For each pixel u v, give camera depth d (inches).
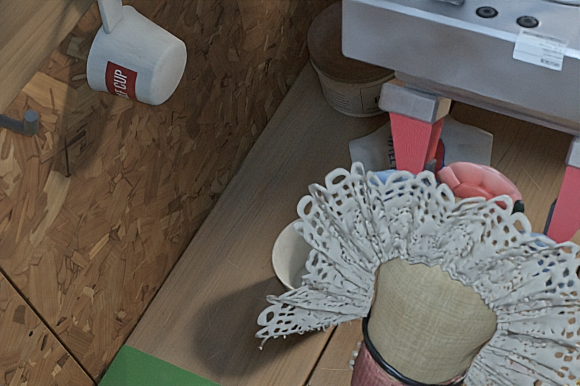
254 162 38.15
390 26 11.13
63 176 27.81
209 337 33.80
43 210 27.46
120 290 33.15
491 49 10.60
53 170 27.27
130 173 31.19
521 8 10.77
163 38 26.40
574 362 13.24
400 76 14.18
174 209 34.84
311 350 32.86
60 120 26.79
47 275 28.74
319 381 32.13
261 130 39.56
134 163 31.21
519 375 14.08
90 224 30.00
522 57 10.44
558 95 10.53
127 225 32.12
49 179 27.23
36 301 28.66
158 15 29.59
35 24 23.36
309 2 39.70
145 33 26.31
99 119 28.54
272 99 39.54
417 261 13.19
